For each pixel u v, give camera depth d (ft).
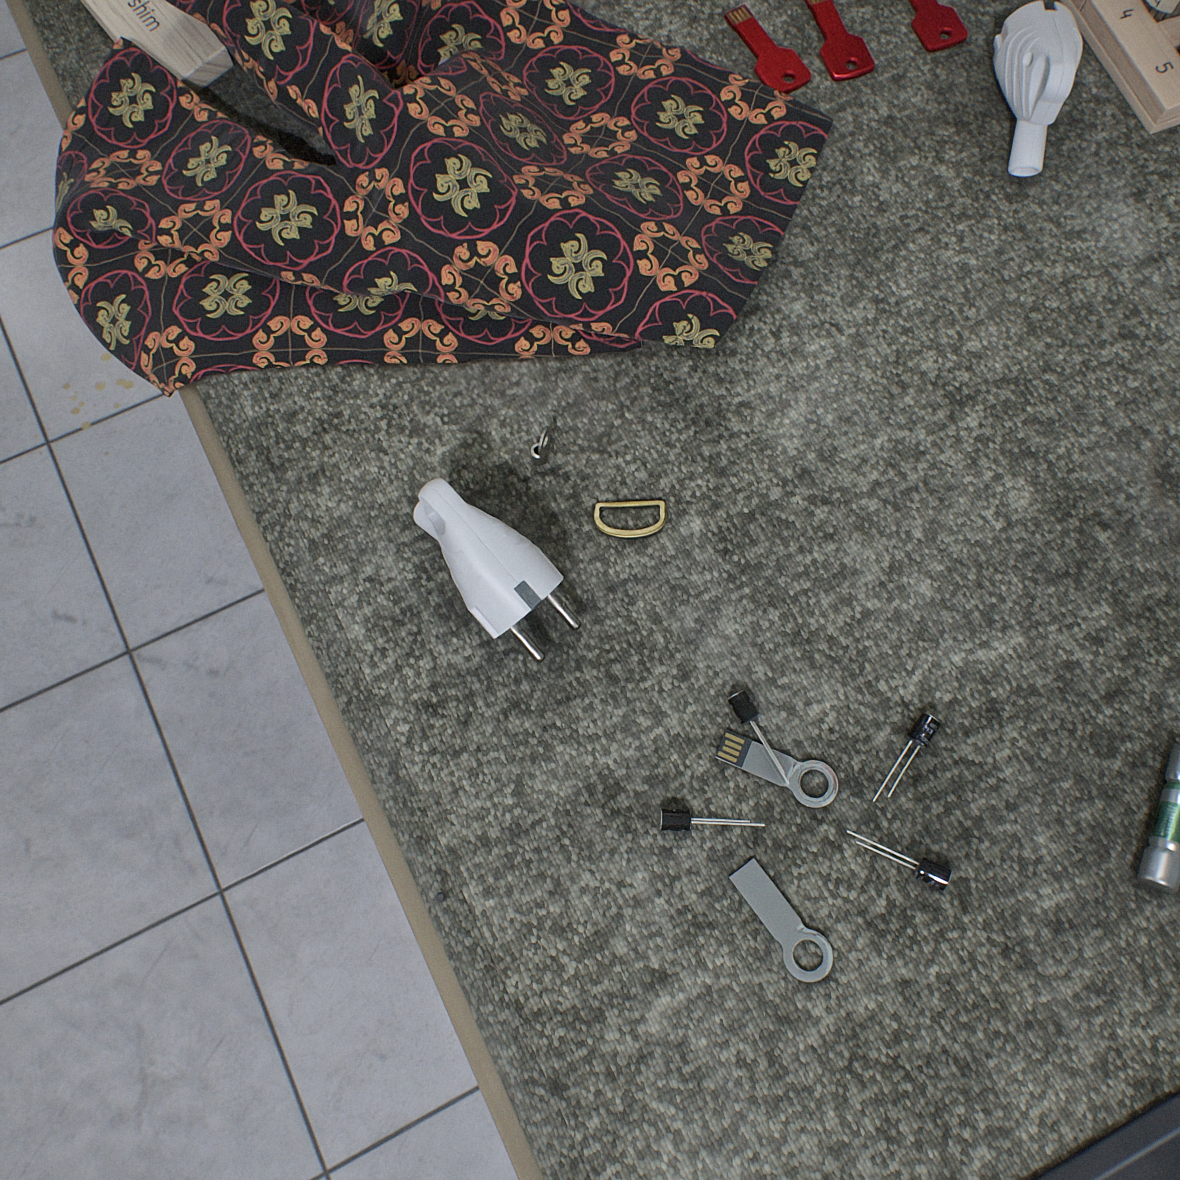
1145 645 1.393
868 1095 1.223
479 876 1.303
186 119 1.630
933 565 1.430
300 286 1.565
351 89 1.486
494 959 1.273
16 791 3.964
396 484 1.473
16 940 3.794
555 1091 1.226
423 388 1.521
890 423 1.499
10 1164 3.568
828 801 1.322
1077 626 1.402
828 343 1.541
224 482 1.492
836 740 1.355
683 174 1.603
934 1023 1.247
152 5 1.697
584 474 1.477
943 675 1.381
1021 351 1.535
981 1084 1.226
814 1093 1.224
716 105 1.670
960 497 1.462
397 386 1.523
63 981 3.749
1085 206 1.614
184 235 1.535
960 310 1.557
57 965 3.766
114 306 1.594
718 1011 1.252
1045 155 1.644
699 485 1.470
